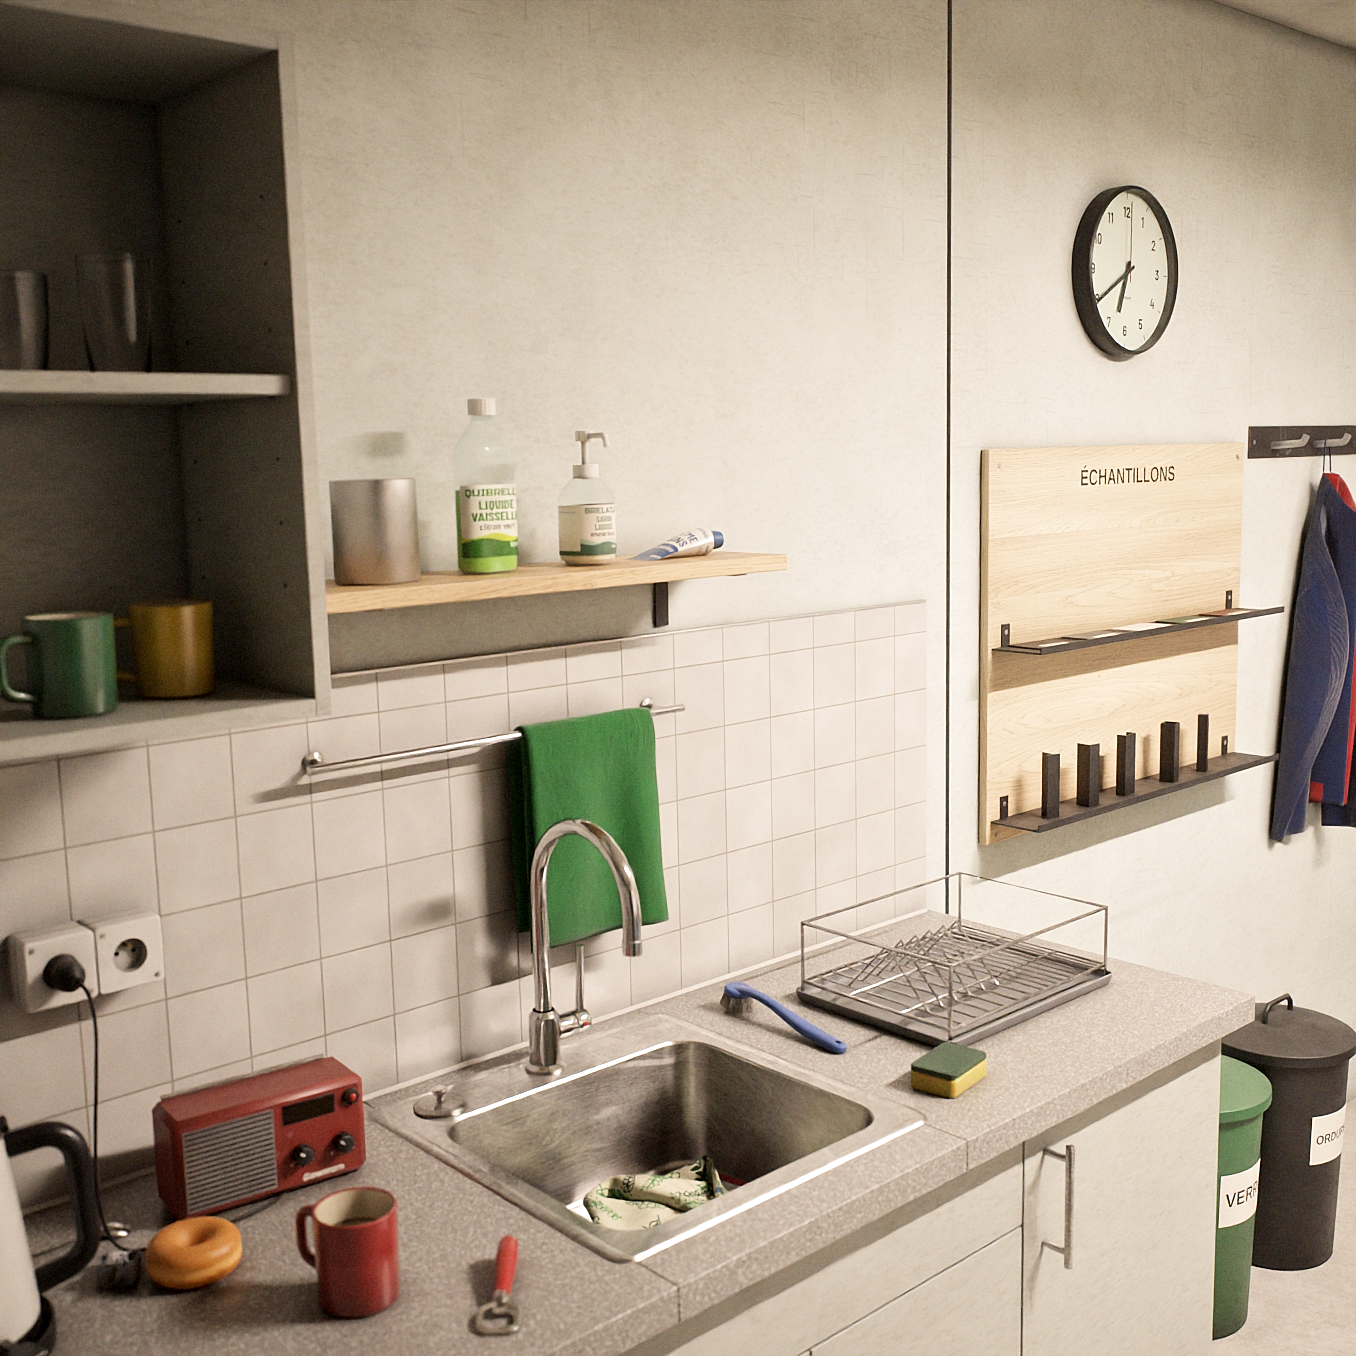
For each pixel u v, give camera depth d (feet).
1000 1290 6.398
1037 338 9.112
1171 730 10.019
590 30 6.722
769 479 7.722
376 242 6.119
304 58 5.840
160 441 5.539
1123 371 9.753
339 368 6.062
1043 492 9.188
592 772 6.802
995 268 8.782
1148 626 9.771
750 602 7.714
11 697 4.649
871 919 8.544
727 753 7.667
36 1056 5.486
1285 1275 10.392
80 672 4.705
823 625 8.052
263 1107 5.491
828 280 7.872
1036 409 9.172
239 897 5.958
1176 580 10.296
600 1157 6.704
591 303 6.867
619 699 7.159
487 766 6.690
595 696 7.061
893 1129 5.995
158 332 5.496
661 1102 6.934
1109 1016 7.161
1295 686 11.396
